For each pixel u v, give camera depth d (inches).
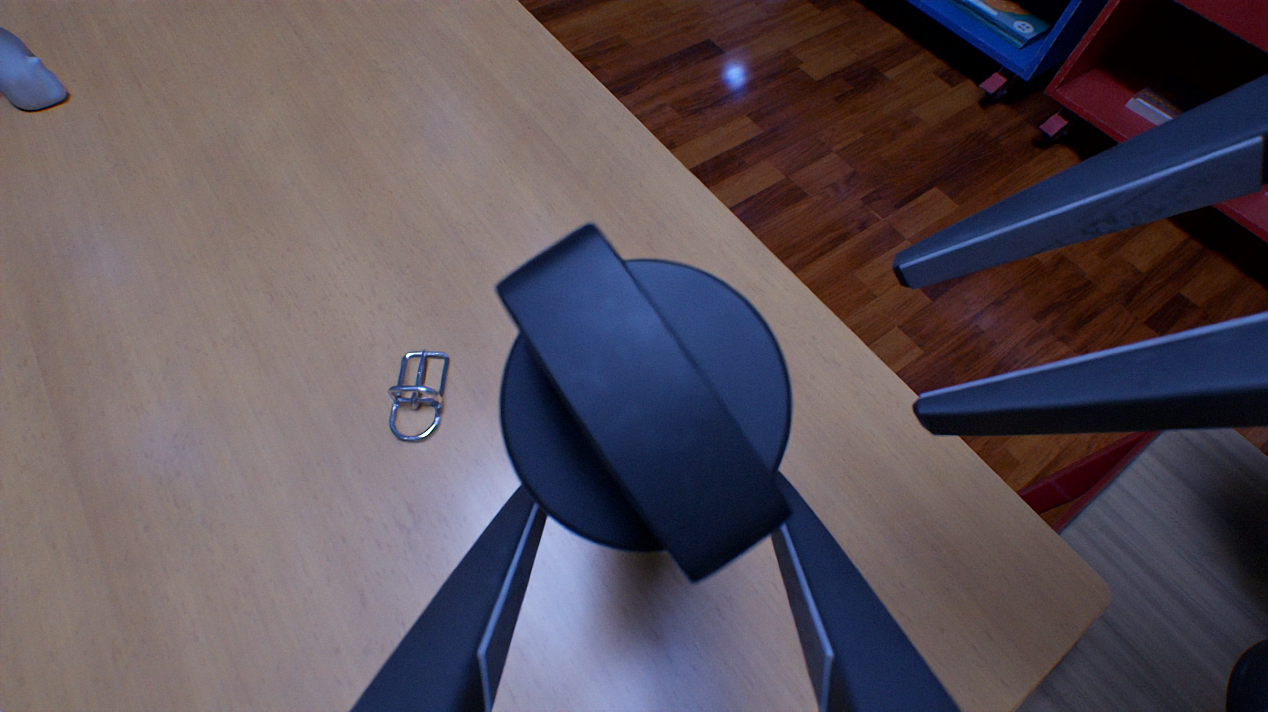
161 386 16.69
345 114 22.28
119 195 19.87
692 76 55.56
